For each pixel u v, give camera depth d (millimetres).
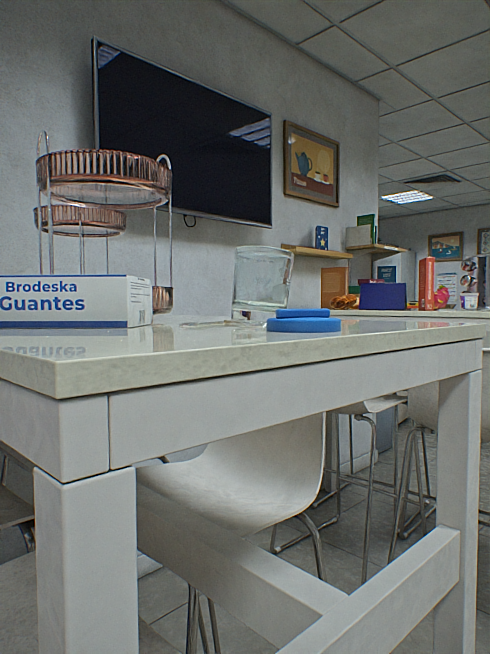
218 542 625
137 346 319
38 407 264
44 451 260
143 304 621
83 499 252
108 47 1626
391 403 1897
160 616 1677
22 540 1584
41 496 267
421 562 574
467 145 4084
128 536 273
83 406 250
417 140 3953
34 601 645
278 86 2424
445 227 6883
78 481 252
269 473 1141
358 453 3136
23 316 560
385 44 2484
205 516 911
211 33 2090
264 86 2349
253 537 2242
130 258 1839
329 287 2374
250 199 2157
